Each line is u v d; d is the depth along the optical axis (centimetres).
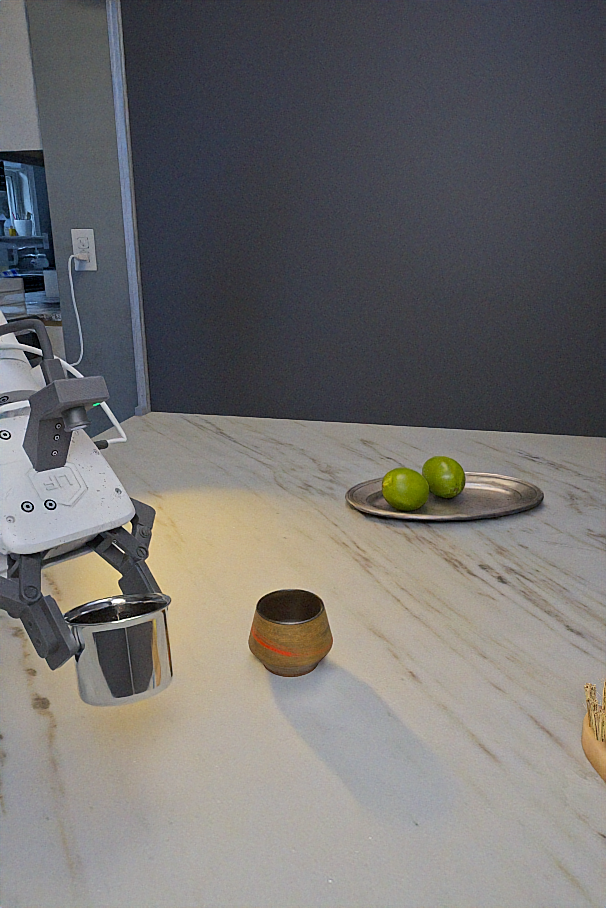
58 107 184.9
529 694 56.2
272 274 133.6
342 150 123.7
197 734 51.8
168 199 133.9
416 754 49.7
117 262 194.4
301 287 133.0
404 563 78.9
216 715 53.9
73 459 47.5
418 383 133.3
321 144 124.3
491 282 124.5
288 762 49.0
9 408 45.6
